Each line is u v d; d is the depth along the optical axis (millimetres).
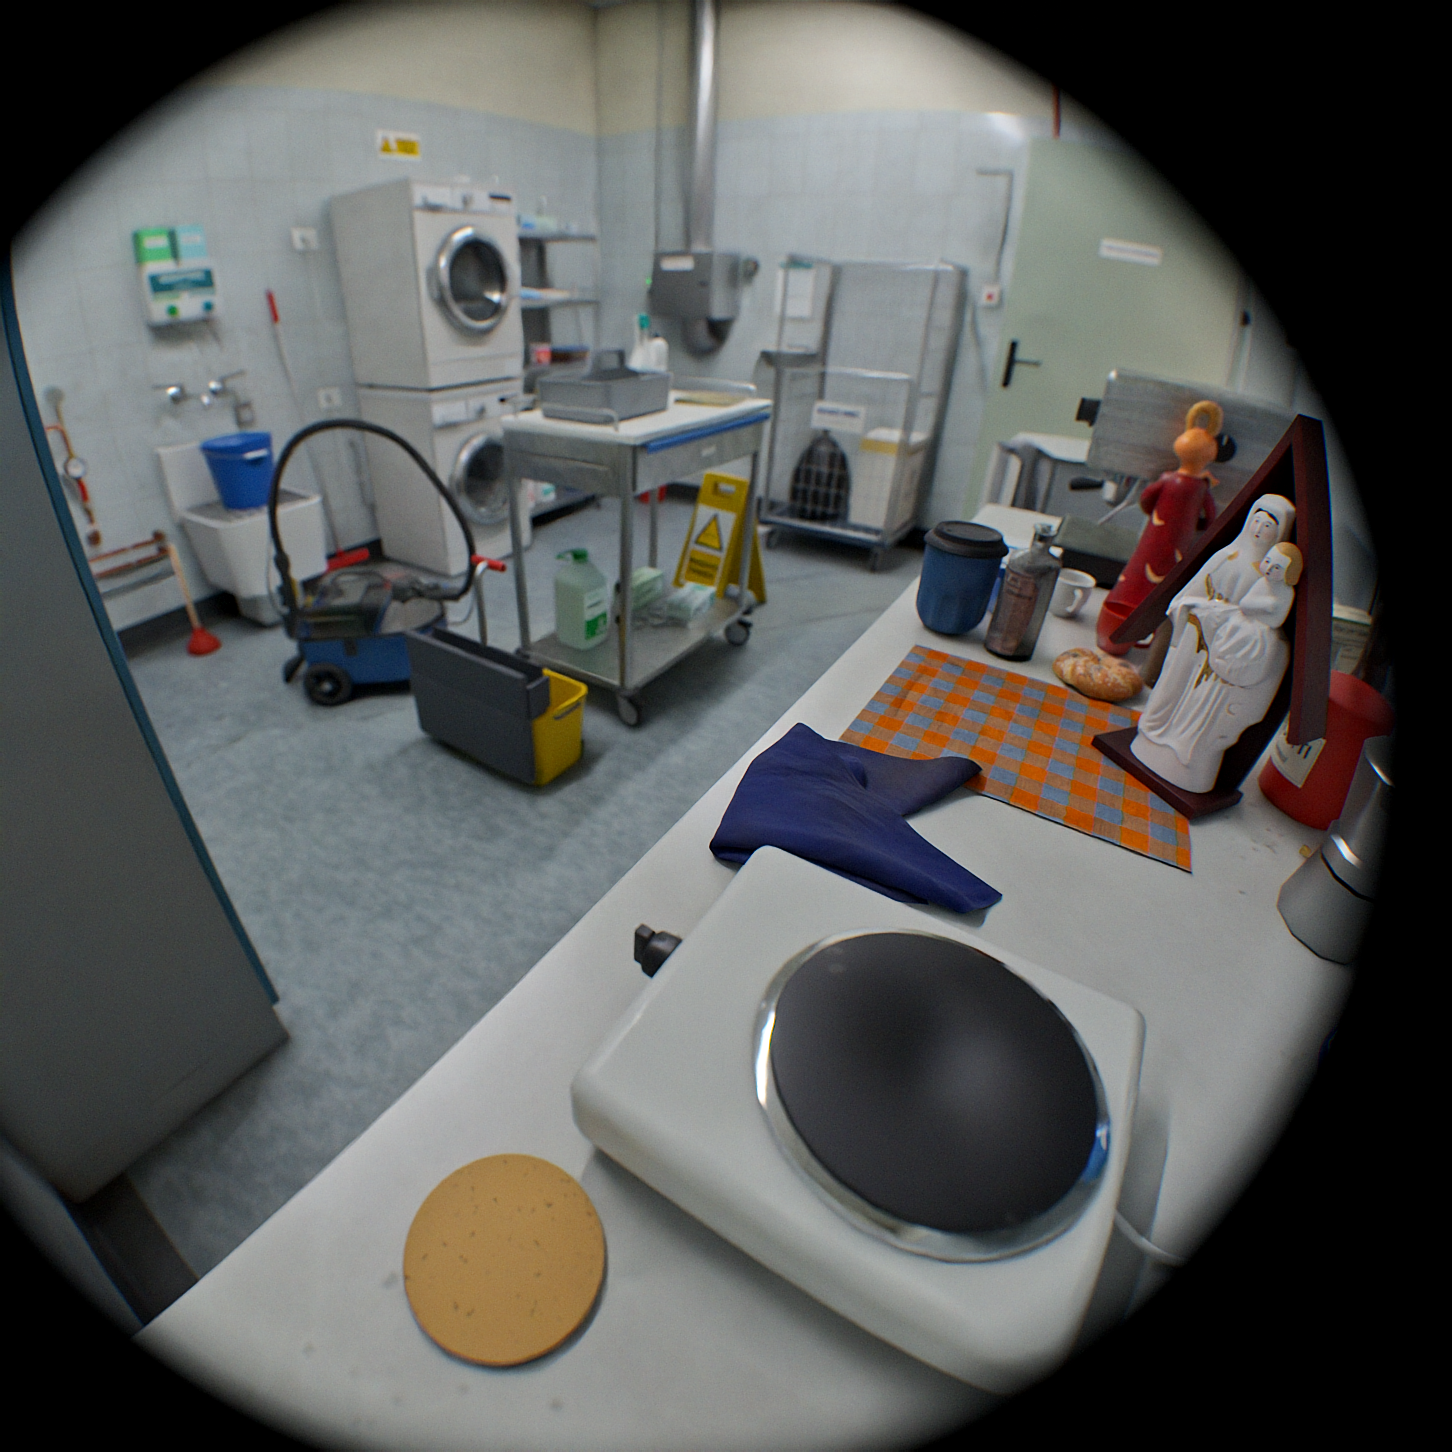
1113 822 518
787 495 4212
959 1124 261
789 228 3465
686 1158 265
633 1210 299
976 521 1217
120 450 2479
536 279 3872
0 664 724
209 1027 1144
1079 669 685
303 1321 253
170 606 2864
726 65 3197
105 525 2531
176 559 2543
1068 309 2735
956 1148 253
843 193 3223
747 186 3476
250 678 2554
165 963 1035
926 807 540
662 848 502
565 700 2073
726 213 3615
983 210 2897
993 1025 299
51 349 2138
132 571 2681
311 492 3235
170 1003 1063
